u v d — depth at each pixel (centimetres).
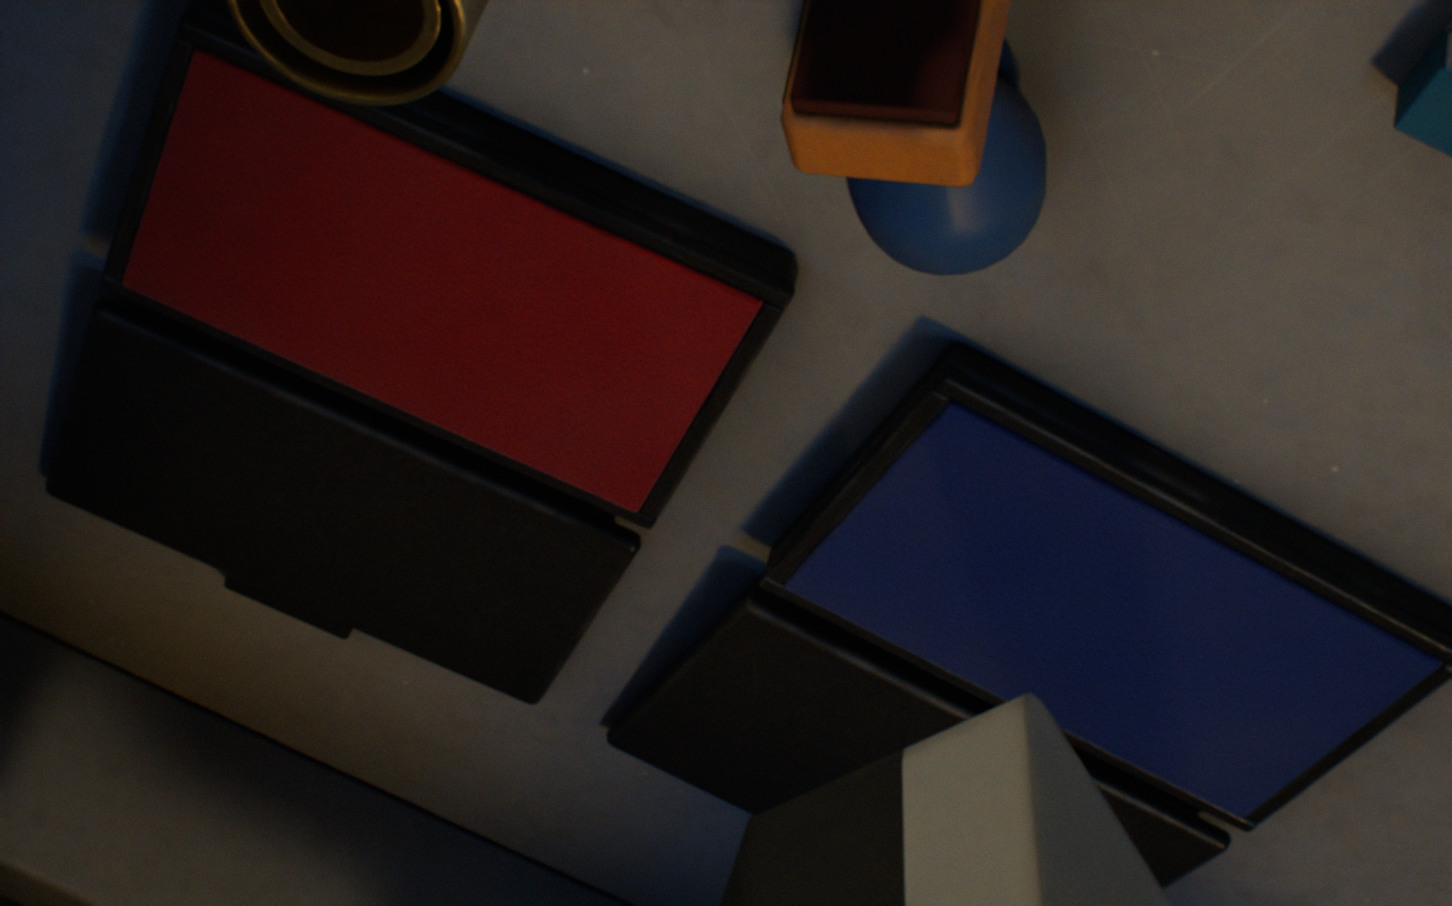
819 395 49.9
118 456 54.9
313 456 53.0
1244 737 52.3
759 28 44.0
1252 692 51.3
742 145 45.9
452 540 54.0
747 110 45.3
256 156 47.2
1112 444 48.2
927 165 37.5
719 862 61.7
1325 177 43.4
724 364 48.2
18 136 49.9
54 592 60.3
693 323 47.6
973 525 49.7
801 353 49.2
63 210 51.0
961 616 51.7
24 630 61.3
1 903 59.9
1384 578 49.4
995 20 37.8
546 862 63.4
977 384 47.5
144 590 59.4
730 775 58.1
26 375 54.9
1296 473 48.4
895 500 49.7
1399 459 47.5
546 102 46.2
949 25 37.2
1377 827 55.2
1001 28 38.4
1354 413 47.0
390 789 62.8
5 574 60.2
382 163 46.6
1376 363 46.0
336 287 49.1
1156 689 51.9
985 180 41.4
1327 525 49.2
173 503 55.8
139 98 48.4
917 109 36.7
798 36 38.1
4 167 50.6
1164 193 44.4
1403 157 42.7
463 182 46.5
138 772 60.6
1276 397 47.2
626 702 58.1
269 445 53.1
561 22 44.8
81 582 59.7
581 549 53.0
